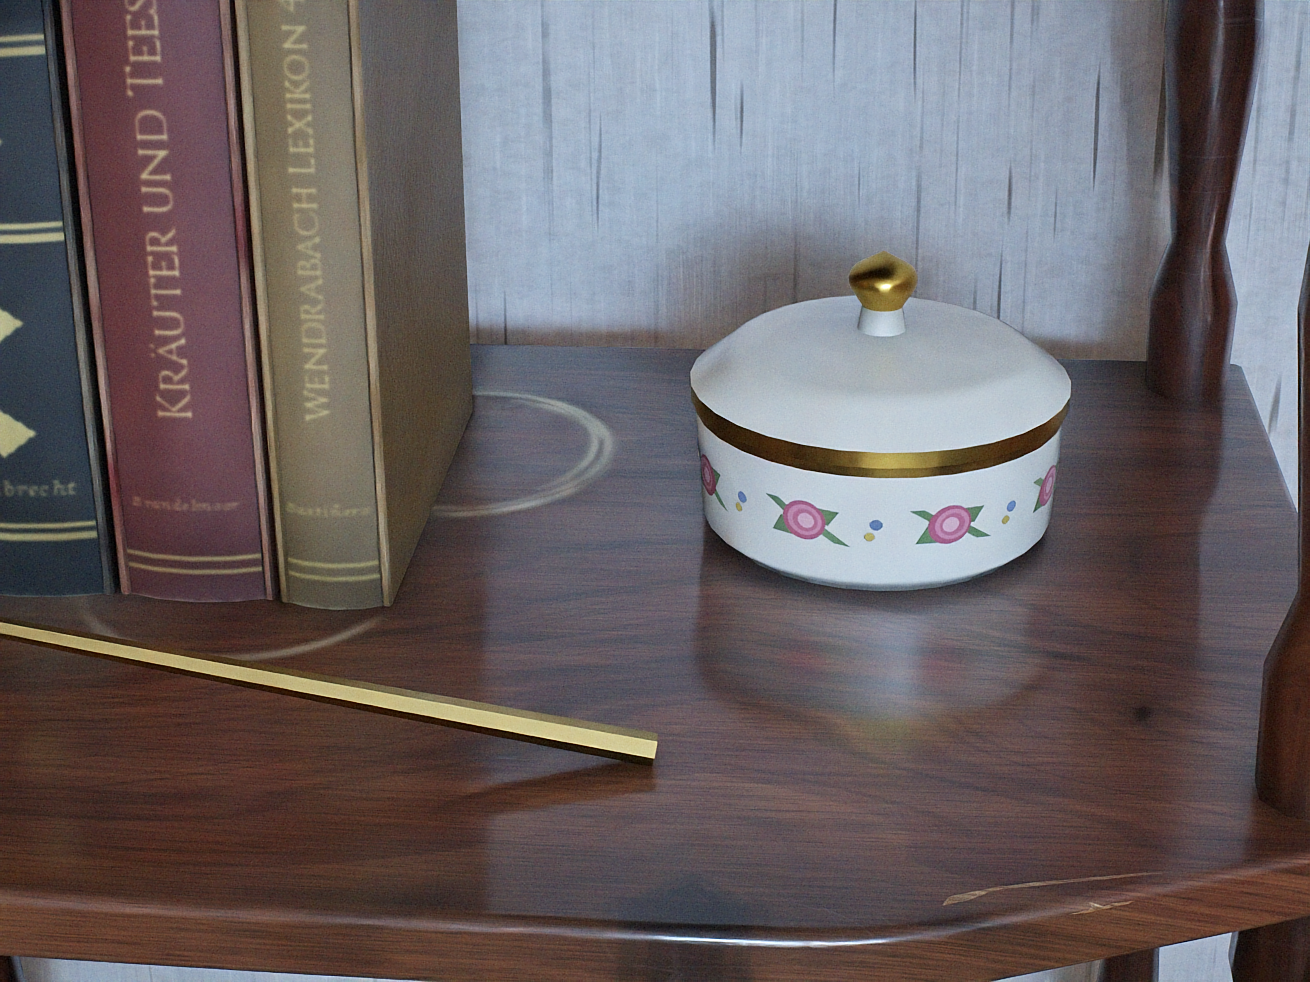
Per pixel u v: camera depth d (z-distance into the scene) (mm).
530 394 672
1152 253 712
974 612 546
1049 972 822
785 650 530
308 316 521
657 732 497
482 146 718
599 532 588
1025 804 469
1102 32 686
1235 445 635
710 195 718
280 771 483
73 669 524
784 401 547
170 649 479
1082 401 664
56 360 533
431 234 588
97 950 445
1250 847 453
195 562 550
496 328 742
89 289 526
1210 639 532
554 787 477
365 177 508
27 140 512
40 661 528
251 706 508
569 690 514
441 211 601
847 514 544
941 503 543
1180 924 447
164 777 481
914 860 451
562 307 737
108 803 472
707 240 724
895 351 560
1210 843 455
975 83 696
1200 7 619
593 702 509
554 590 559
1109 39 687
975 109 699
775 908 437
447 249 611
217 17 499
